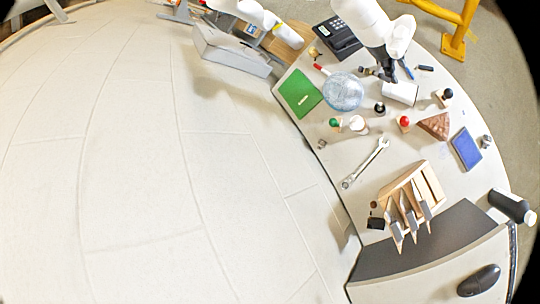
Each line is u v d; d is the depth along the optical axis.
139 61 0.336
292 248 0.292
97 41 0.256
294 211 0.357
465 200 0.154
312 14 1.218
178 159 0.263
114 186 0.168
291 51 0.778
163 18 0.730
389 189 0.321
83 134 0.159
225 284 0.185
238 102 0.499
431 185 0.240
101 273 0.096
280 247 0.278
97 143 0.174
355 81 0.350
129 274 0.120
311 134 0.599
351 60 0.417
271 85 0.833
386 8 0.609
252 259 0.234
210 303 0.155
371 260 0.323
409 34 0.098
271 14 0.492
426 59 0.209
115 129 0.208
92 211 0.128
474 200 0.132
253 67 0.727
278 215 0.324
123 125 0.222
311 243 0.327
